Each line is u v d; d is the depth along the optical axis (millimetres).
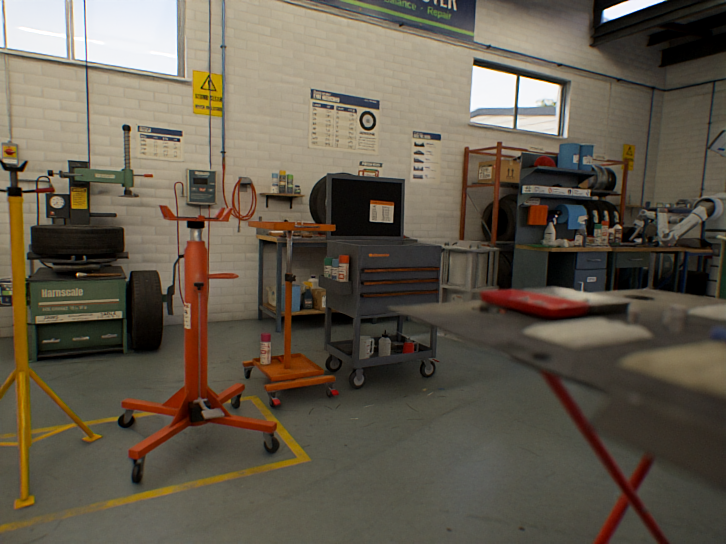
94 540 1653
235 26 4681
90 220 4284
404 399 2998
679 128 7769
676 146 7814
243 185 4880
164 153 4501
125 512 1807
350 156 5413
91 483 1987
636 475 1206
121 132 4323
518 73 6588
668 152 7923
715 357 742
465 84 6056
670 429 548
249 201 4933
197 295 2274
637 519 1873
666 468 2271
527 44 6462
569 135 7036
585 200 4551
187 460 2189
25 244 4081
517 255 4301
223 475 2075
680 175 7772
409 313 1100
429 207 6004
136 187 4429
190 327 2287
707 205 4165
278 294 4496
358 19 5252
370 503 1911
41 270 3892
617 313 1187
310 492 1971
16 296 1997
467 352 4090
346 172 5412
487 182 5977
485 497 1980
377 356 3337
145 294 3642
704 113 7453
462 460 2272
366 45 5358
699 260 5899
